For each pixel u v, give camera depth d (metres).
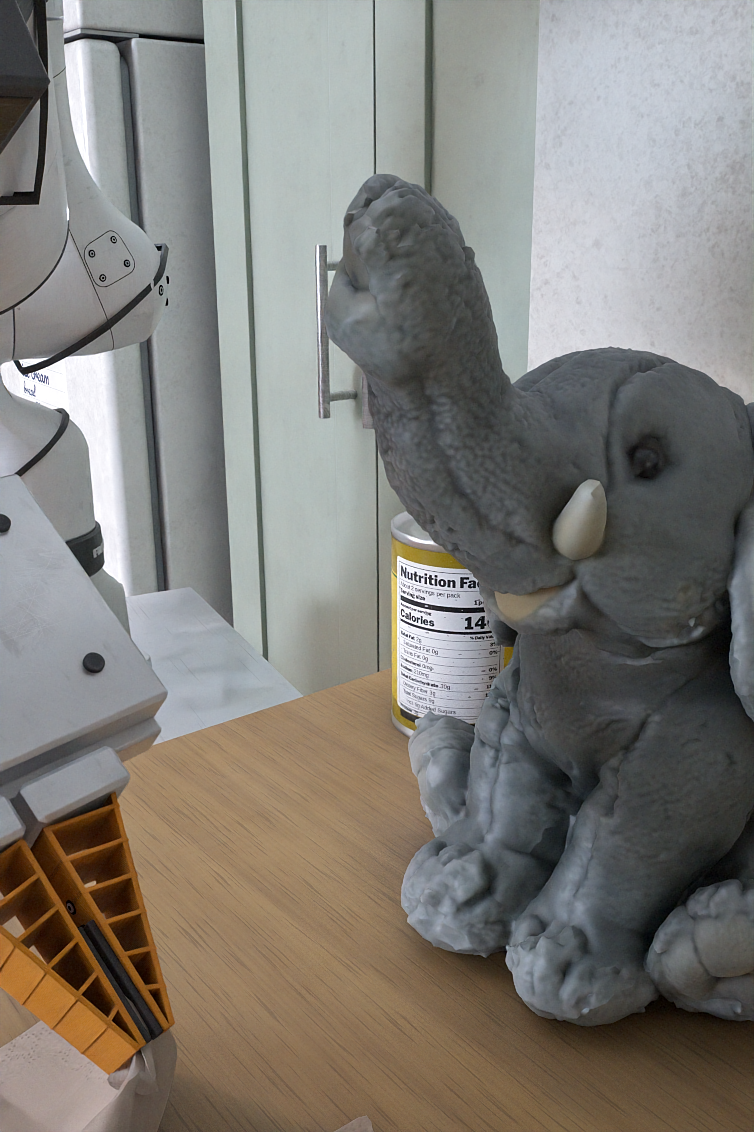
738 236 0.524
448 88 0.915
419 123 0.941
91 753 0.283
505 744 0.389
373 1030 0.357
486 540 0.307
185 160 1.256
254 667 0.958
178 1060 0.345
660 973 0.347
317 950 0.397
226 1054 0.347
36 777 0.282
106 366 1.263
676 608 0.316
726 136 0.519
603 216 0.587
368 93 0.986
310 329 1.148
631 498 0.310
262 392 1.249
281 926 0.411
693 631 0.326
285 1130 0.318
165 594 1.145
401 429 0.295
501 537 0.307
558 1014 0.348
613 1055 0.346
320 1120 0.321
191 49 1.227
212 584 1.424
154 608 1.104
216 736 0.562
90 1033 0.254
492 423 0.295
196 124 1.253
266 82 1.122
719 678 0.348
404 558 0.532
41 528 0.318
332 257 1.079
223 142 1.195
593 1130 0.317
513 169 0.876
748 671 0.315
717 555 0.318
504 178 0.886
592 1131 0.317
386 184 0.268
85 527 0.865
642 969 0.349
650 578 0.313
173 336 1.302
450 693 0.537
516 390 0.309
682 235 0.549
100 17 1.155
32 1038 0.352
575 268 0.609
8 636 0.290
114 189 1.212
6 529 0.310
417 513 0.316
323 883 0.437
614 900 0.351
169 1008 0.257
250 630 1.370
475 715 0.541
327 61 1.036
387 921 0.413
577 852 0.363
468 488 0.299
